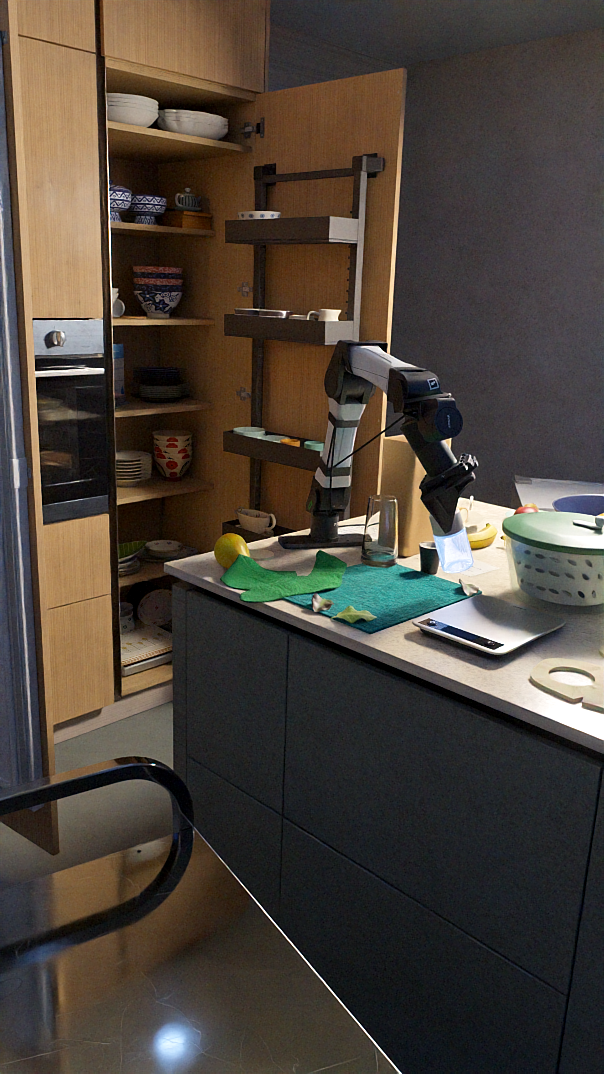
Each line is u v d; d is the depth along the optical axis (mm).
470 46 3737
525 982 1301
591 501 1966
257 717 1657
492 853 1303
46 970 991
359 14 3356
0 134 1675
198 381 3261
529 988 1298
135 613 3535
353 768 1490
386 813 1451
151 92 2726
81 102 2368
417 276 4234
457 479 1584
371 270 2590
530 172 3724
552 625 1453
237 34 2672
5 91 1667
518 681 1285
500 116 3778
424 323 4253
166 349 3367
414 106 4079
